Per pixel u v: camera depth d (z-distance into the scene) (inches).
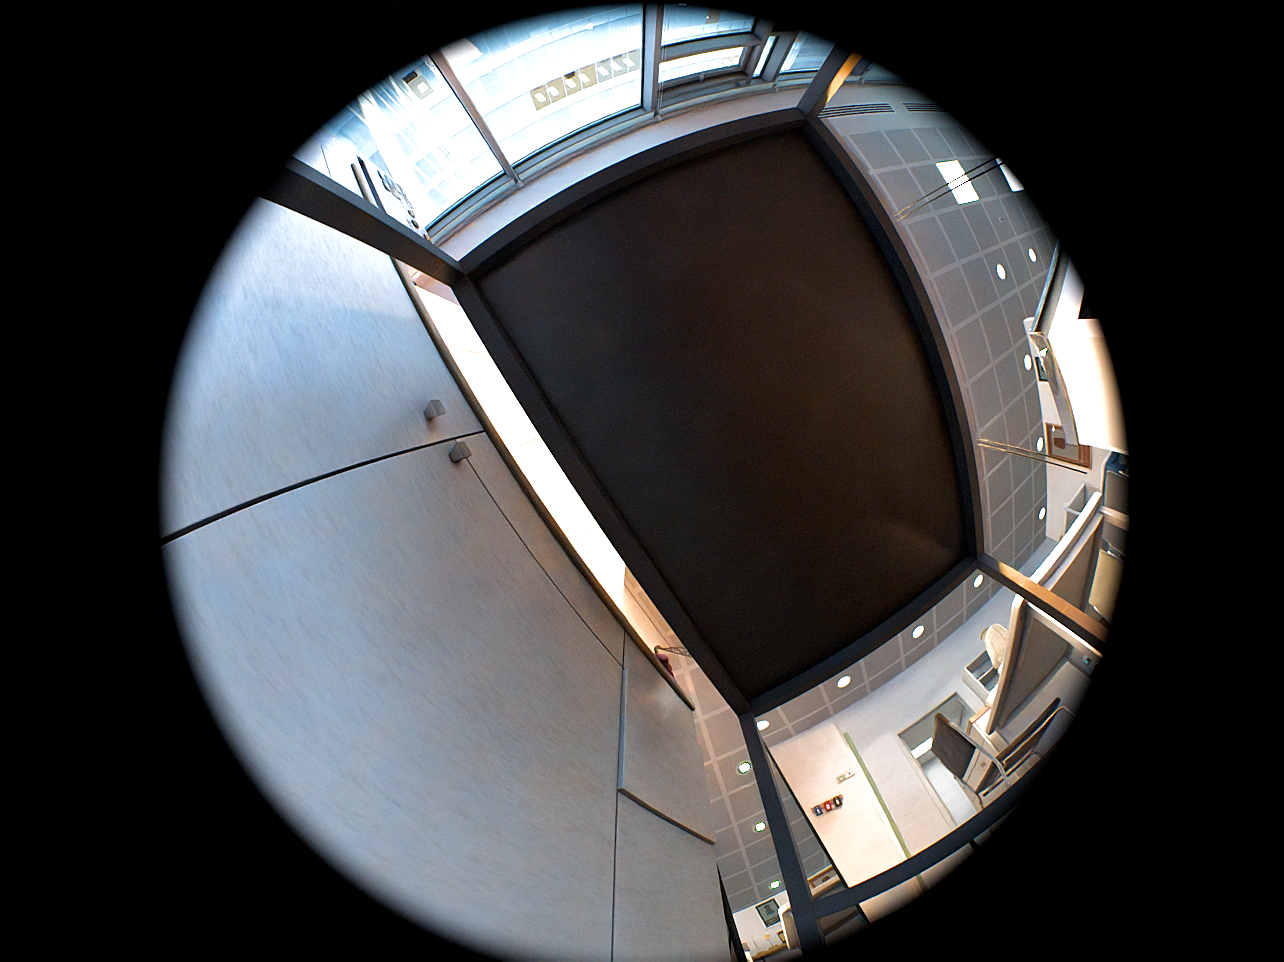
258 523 7.03
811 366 24.98
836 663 31.94
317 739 5.63
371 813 5.49
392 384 17.98
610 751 19.03
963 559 30.45
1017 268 82.48
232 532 5.90
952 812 126.49
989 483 112.55
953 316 93.04
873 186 19.12
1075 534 25.71
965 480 26.84
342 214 8.74
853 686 140.92
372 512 12.79
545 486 67.38
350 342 15.04
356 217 9.55
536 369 24.85
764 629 31.68
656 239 22.20
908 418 26.08
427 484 17.62
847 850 60.35
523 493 29.26
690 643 29.97
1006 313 90.17
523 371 23.39
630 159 18.80
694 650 30.22
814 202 20.87
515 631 18.38
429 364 23.56
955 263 86.28
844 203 20.70
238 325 7.17
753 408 25.92
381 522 13.09
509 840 8.86
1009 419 104.06
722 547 29.08
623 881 11.20
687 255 22.59
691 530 28.60
